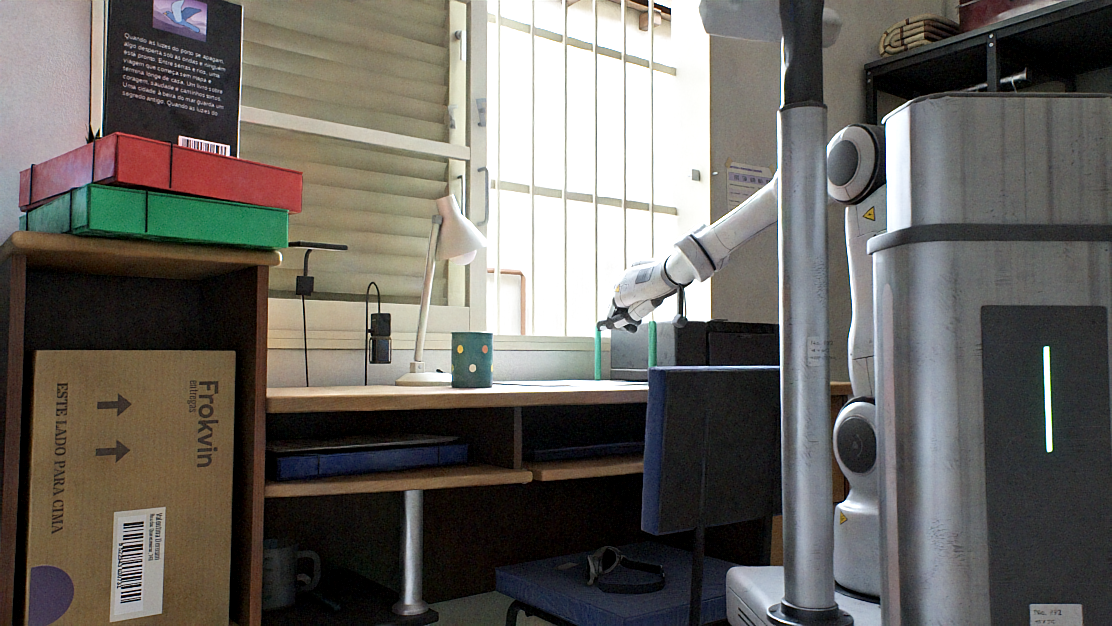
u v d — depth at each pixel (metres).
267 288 1.217
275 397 1.204
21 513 1.191
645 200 4.671
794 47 0.927
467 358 1.497
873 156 1.036
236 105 1.315
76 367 1.118
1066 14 2.266
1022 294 0.767
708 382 1.386
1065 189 0.790
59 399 1.105
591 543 1.947
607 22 4.545
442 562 1.709
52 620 1.093
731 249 1.370
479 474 1.327
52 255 1.109
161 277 1.408
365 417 1.618
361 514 1.606
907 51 2.605
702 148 2.309
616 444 1.585
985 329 0.761
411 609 1.297
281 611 1.316
